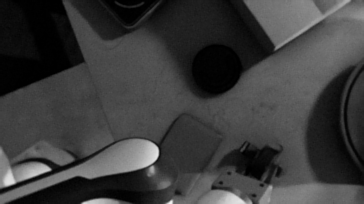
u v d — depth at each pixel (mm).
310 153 1012
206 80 1010
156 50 1043
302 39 1017
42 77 1887
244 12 949
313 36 1016
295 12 879
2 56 1901
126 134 1046
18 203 523
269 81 1022
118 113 1048
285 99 1018
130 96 1046
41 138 1172
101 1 1014
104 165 563
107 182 547
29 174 942
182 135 1022
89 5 1057
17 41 1897
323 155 1010
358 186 1003
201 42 1035
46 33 1888
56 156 1111
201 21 1036
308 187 1012
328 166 1009
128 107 1046
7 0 1903
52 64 1884
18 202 524
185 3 1039
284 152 1017
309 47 1016
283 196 1016
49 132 1171
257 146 1022
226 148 1027
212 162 1029
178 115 1037
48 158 1080
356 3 1010
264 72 1023
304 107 1015
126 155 570
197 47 1036
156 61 1043
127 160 564
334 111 1010
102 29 1054
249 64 1026
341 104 941
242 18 1023
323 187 1009
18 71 1895
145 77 1044
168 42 1041
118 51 1050
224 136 1028
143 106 1043
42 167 1001
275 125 1019
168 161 585
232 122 1027
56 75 1172
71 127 1167
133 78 1046
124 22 1009
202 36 1035
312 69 1015
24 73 1893
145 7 1006
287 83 1018
